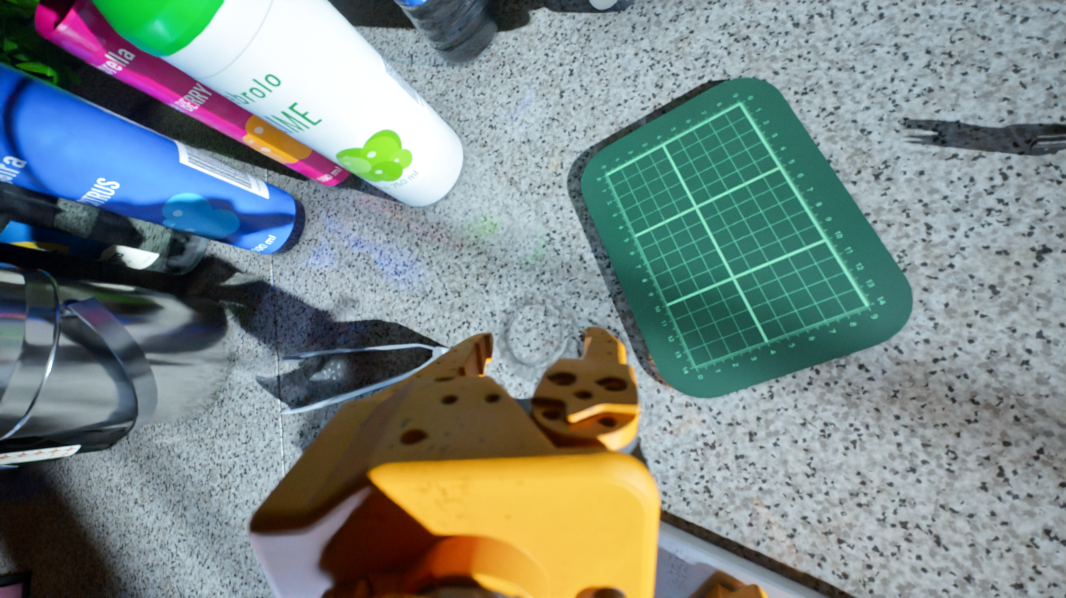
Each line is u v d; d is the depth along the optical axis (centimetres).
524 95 30.6
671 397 22.9
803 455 20.1
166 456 40.1
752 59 24.4
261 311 38.2
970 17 20.5
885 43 21.8
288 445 33.9
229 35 16.7
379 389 31.1
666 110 26.0
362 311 33.2
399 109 24.5
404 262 32.4
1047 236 18.0
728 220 23.0
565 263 26.9
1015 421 17.4
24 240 33.0
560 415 6.9
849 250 20.5
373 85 22.5
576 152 28.0
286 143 29.5
